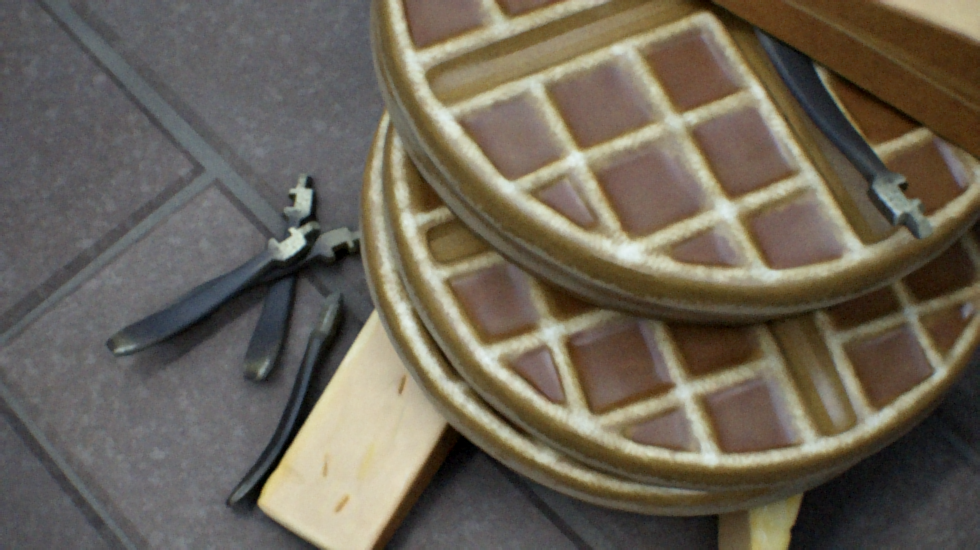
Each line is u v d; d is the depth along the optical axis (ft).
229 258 1.461
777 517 1.192
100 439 1.365
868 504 1.328
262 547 1.313
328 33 1.597
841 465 1.111
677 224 1.029
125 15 1.615
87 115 1.552
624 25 1.119
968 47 0.972
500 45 1.096
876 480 1.339
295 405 1.355
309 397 1.387
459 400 1.159
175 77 1.571
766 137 1.068
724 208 1.035
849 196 1.062
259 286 1.446
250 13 1.613
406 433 1.289
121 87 1.573
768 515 1.193
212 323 1.425
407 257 1.148
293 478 1.294
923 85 1.034
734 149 1.064
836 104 1.063
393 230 1.171
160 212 1.499
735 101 1.076
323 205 1.489
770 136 1.069
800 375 1.127
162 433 1.368
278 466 1.352
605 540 1.326
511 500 1.336
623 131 1.066
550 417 1.091
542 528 1.322
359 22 1.604
